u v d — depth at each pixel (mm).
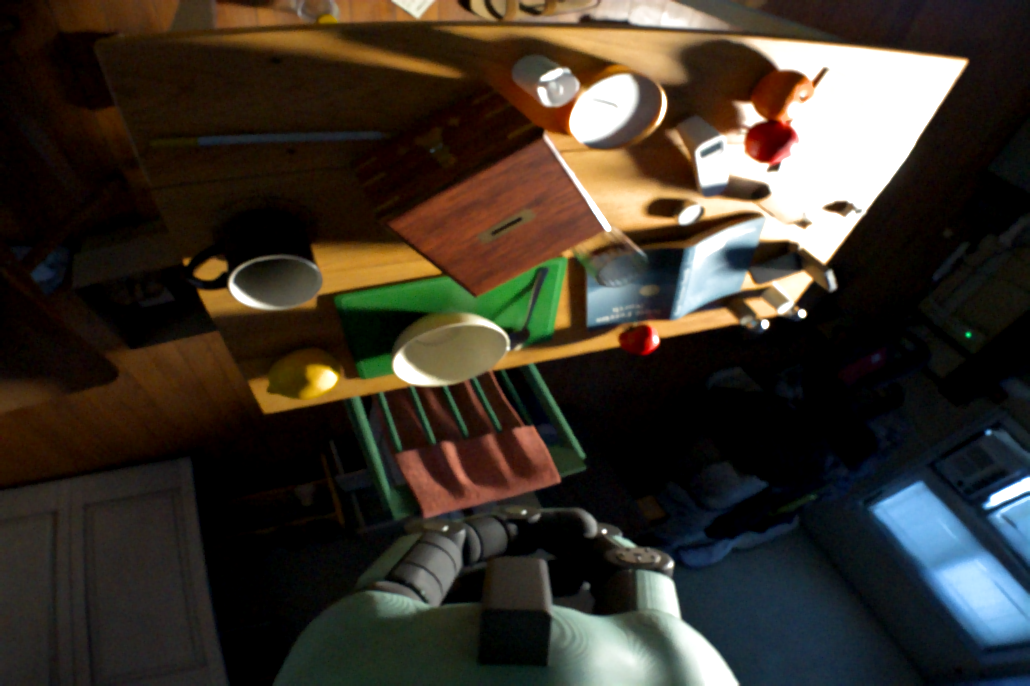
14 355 647
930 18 1420
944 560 3534
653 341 905
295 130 473
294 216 544
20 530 1722
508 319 814
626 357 2569
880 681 3765
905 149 788
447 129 485
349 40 422
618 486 2495
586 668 112
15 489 1828
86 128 983
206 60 395
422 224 464
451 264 516
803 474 2657
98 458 1883
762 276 954
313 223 559
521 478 1083
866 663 3872
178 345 1569
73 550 1701
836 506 4367
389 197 463
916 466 3530
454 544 207
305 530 2217
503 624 110
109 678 1431
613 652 121
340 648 123
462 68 476
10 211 1056
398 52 444
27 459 1746
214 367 1702
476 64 477
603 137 568
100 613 1567
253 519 2263
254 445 2158
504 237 509
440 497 1048
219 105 430
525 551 238
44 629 1496
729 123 635
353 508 2699
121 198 1137
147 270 1072
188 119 430
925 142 1928
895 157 797
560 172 465
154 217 1207
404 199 453
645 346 903
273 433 2131
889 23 1397
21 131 935
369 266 644
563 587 242
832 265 2493
